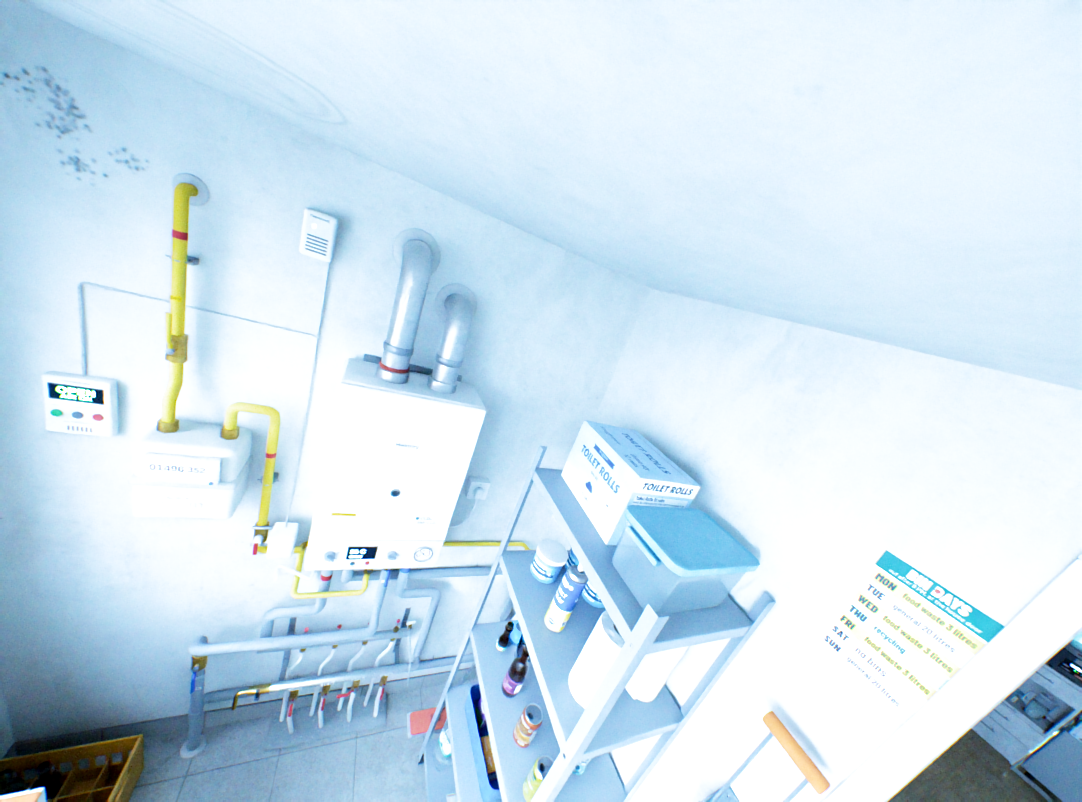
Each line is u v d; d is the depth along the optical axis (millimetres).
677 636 736
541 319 1305
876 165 222
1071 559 518
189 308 939
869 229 303
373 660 1737
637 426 1345
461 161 595
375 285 1070
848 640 714
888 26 141
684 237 537
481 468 1488
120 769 1330
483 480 1491
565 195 558
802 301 653
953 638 598
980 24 129
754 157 263
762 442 931
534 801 871
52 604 1121
